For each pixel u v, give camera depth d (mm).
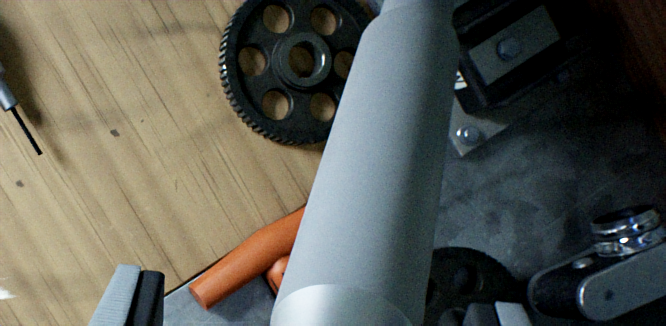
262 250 576
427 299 623
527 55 584
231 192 598
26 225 576
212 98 595
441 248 609
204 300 572
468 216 627
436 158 112
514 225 633
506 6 561
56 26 577
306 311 89
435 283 605
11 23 572
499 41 580
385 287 90
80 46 580
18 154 574
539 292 605
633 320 650
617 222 584
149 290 67
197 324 596
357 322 87
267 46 590
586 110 640
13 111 557
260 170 601
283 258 581
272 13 600
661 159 651
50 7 576
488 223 629
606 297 570
